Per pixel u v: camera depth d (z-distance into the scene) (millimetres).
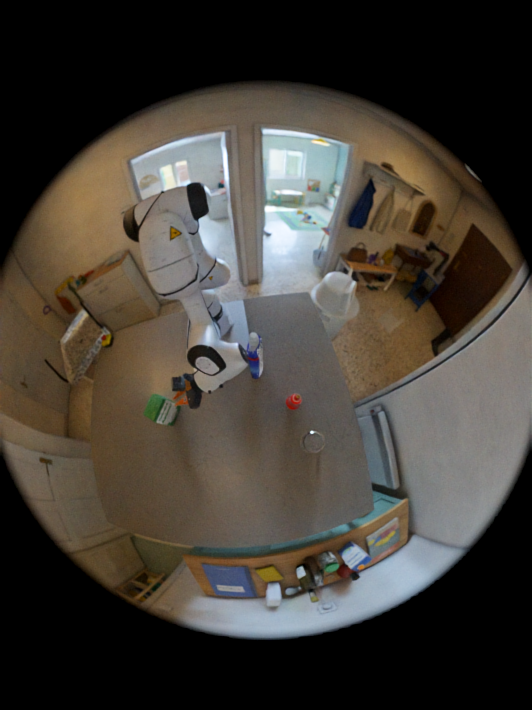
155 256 235
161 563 699
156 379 770
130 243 1220
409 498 582
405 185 829
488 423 205
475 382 301
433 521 301
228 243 2863
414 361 1803
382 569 244
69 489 445
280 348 843
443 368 478
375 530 466
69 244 716
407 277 2205
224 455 635
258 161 832
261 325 900
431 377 554
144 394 735
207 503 537
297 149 2395
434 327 2086
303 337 870
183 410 711
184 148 1778
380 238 1734
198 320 488
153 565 641
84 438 1303
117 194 649
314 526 487
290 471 607
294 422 695
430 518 337
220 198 3037
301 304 966
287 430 682
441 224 1173
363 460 609
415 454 630
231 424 691
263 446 654
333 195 3806
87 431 1354
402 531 414
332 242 1819
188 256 281
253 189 1122
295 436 670
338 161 2633
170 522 469
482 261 752
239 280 2342
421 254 1786
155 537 408
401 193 976
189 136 420
